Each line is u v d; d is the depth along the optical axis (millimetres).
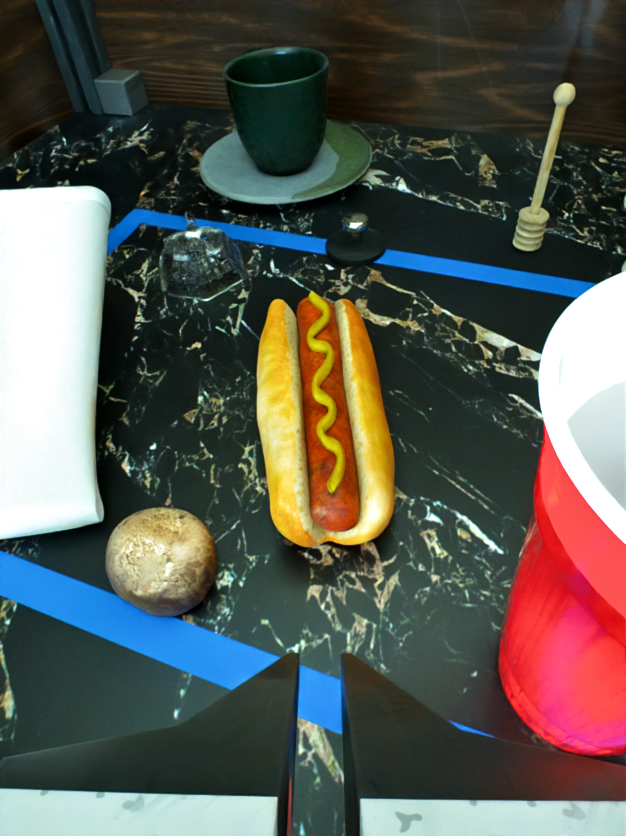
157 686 235
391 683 106
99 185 528
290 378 282
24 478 277
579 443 162
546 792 69
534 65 486
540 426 309
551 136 356
